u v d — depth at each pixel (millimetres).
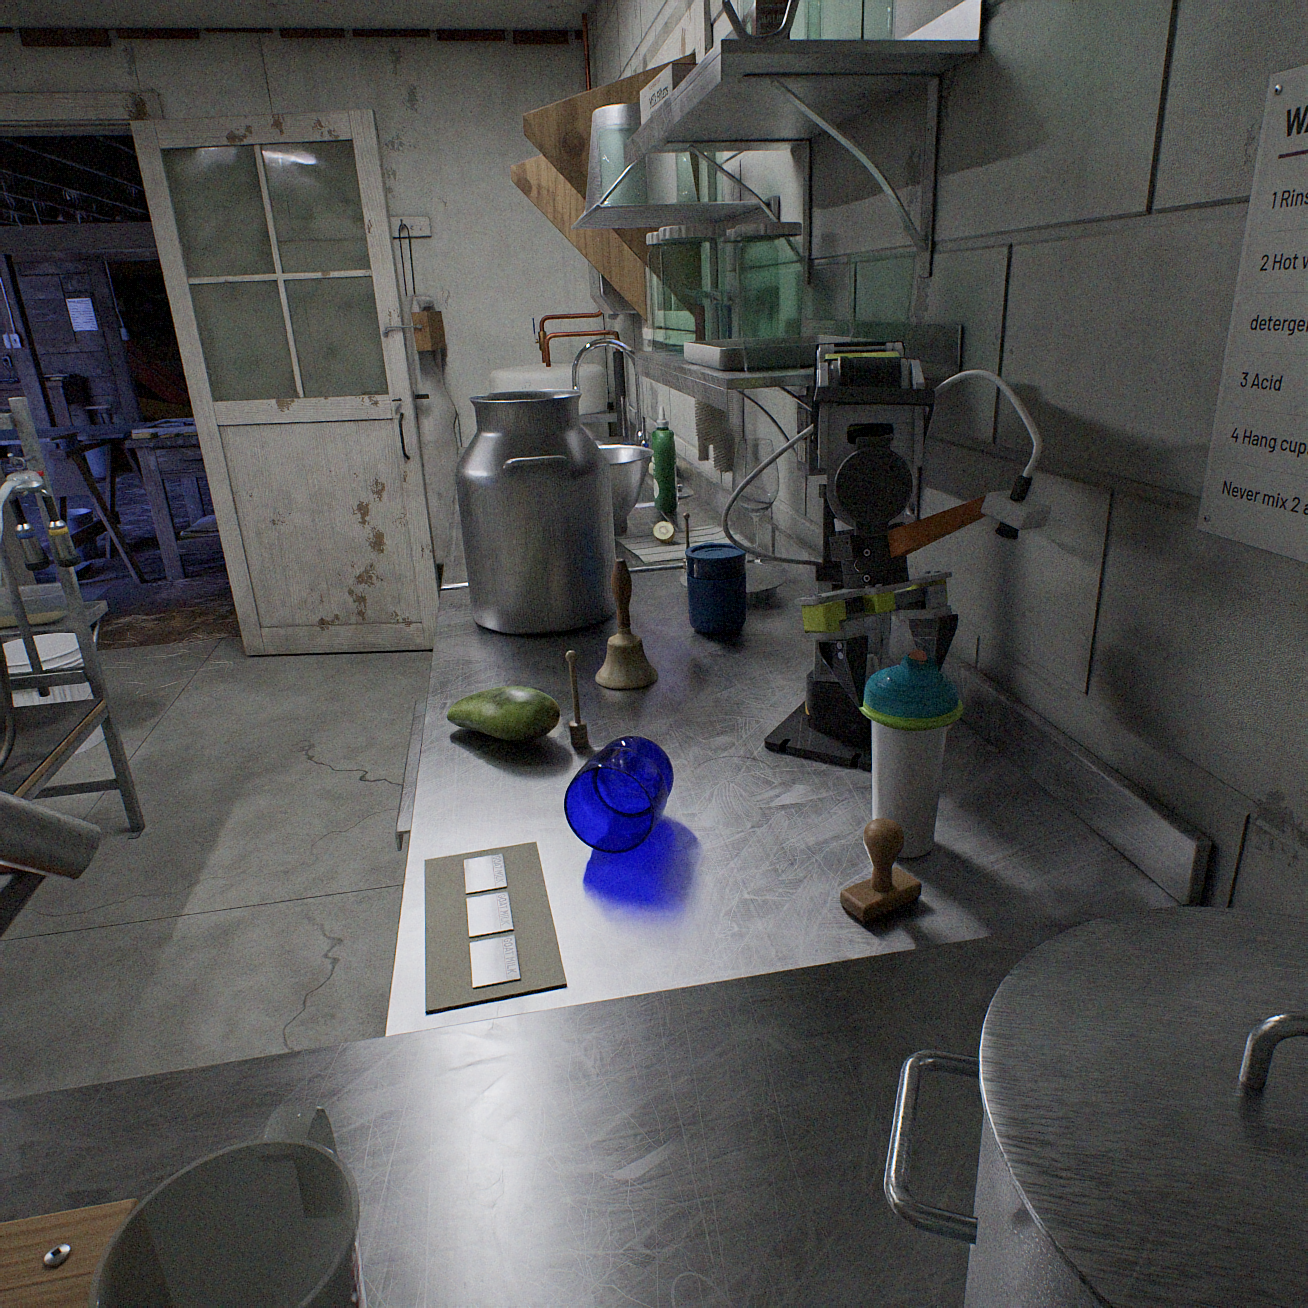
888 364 751
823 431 735
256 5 3063
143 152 3328
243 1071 603
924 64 947
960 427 1035
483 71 3497
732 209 1633
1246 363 634
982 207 944
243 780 2964
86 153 4852
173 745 3229
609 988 676
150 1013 1985
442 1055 608
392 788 2875
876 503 698
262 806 2802
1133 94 717
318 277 3473
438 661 1316
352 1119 563
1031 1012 375
